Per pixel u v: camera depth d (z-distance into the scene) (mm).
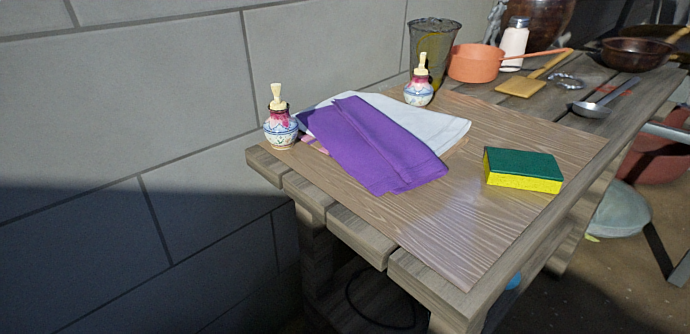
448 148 526
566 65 831
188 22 478
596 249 1174
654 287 1061
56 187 454
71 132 441
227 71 542
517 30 758
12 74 386
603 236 1204
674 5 1930
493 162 464
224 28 513
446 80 769
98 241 516
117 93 456
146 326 634
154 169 526
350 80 738
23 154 419
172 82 494
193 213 603
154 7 446
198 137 553
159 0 447
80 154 456
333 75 698
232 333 805
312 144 539
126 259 556
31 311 496
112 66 441
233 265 720
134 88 466
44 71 402
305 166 498
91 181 477
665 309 1003
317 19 618
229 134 588
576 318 976
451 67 766
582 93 702
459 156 518
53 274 495
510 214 417
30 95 402
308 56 636
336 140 526
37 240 465
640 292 1047
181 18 471
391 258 365
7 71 383
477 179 472
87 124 448
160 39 464
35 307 497
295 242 831
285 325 945
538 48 875
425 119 582
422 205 429
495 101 678
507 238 386
